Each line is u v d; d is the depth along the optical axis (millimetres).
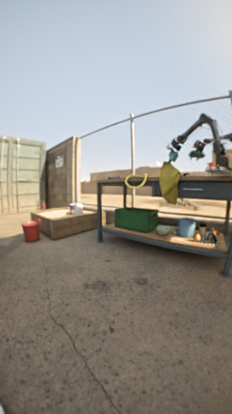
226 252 900
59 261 1255
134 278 1009
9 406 164
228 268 850
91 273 1084
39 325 522
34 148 3927
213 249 975
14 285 803
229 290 693
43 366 319
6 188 3356
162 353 391
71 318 605
